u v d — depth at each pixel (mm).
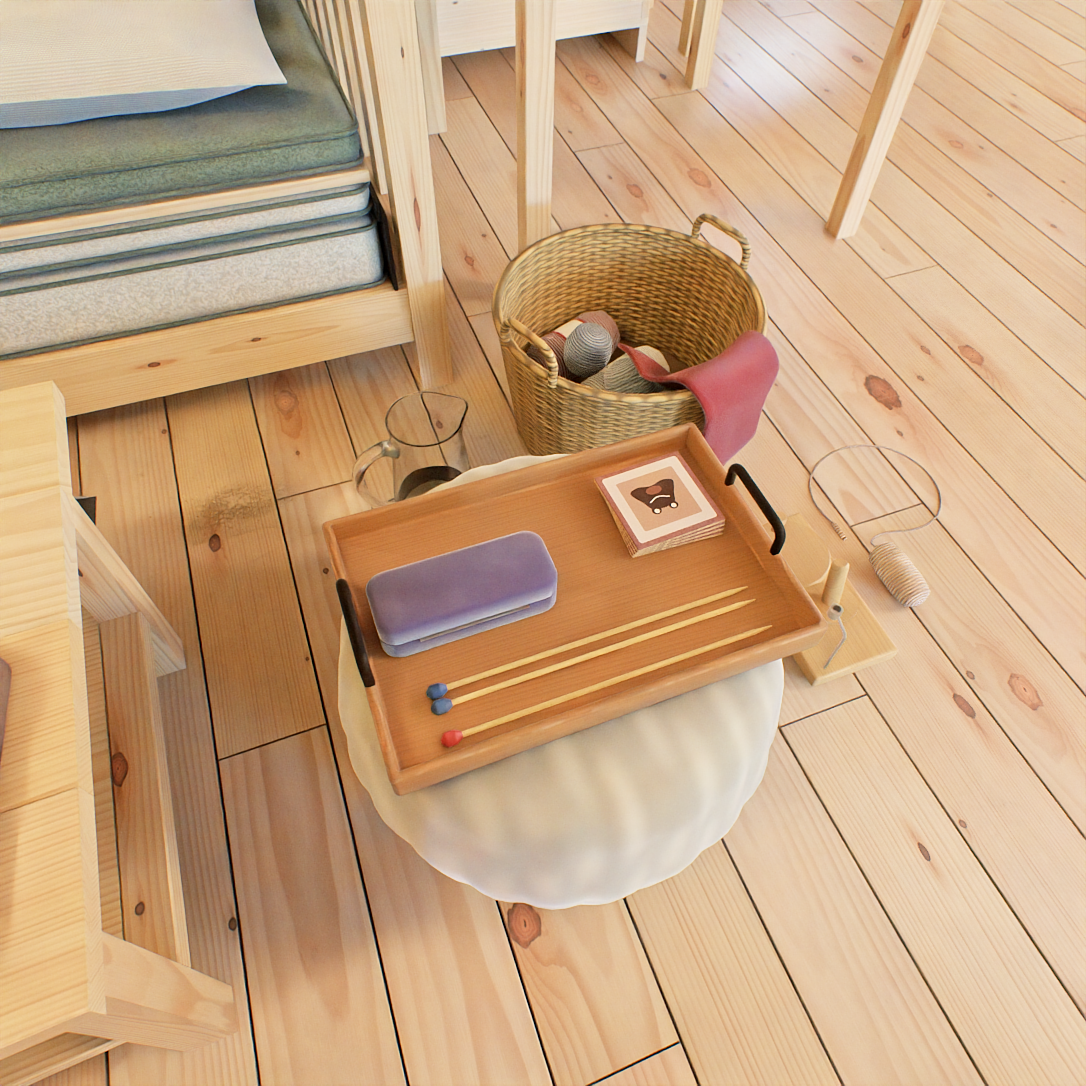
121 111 975
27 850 507
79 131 975
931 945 880
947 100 2003
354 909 884
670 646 717
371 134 1237
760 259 1606
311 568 1145
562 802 665
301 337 1207
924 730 1025
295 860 913
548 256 1243
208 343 1158
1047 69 2105
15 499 667
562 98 1968
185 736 995
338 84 1081
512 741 635
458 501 795
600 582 755
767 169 1803
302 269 1137
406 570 697
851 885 913
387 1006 832
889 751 1008
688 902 897
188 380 1194
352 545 773
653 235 1255
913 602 1107
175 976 697
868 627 1080
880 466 1289
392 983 844
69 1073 796
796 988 853
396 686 687
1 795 526
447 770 631
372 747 720
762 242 1640
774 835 943
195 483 1231
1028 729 1031
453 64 2067
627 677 692
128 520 1186
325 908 884
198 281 1095
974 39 2202
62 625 600
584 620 730
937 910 901
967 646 1099
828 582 1037
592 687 684
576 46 2132
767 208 1712
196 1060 803
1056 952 881
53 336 1083
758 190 1752
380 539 778
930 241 1654
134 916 741
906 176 1797
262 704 1022
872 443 1323
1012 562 1184
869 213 1709
